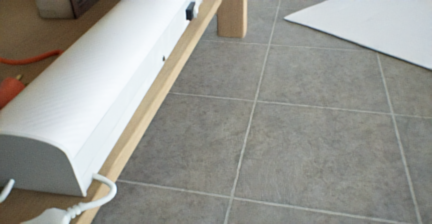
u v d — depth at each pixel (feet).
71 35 1.925
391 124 1.970
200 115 2.093
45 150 0.950
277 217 1.518
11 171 1.032
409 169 1.706
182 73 2.475
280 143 1.879
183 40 1.831
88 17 2.115
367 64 2.482
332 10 3.217
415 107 2.082
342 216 1.511
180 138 1.938
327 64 2.502
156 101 1.441
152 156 1.836
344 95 2.201
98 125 1.099
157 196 1.629
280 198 1.596
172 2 1.747
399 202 1.558
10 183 1.047
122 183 1.698
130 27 1.470
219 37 2.899
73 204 1.024
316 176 1.691
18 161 0.999
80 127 1.017
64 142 0.958
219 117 2.072
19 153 0.977
